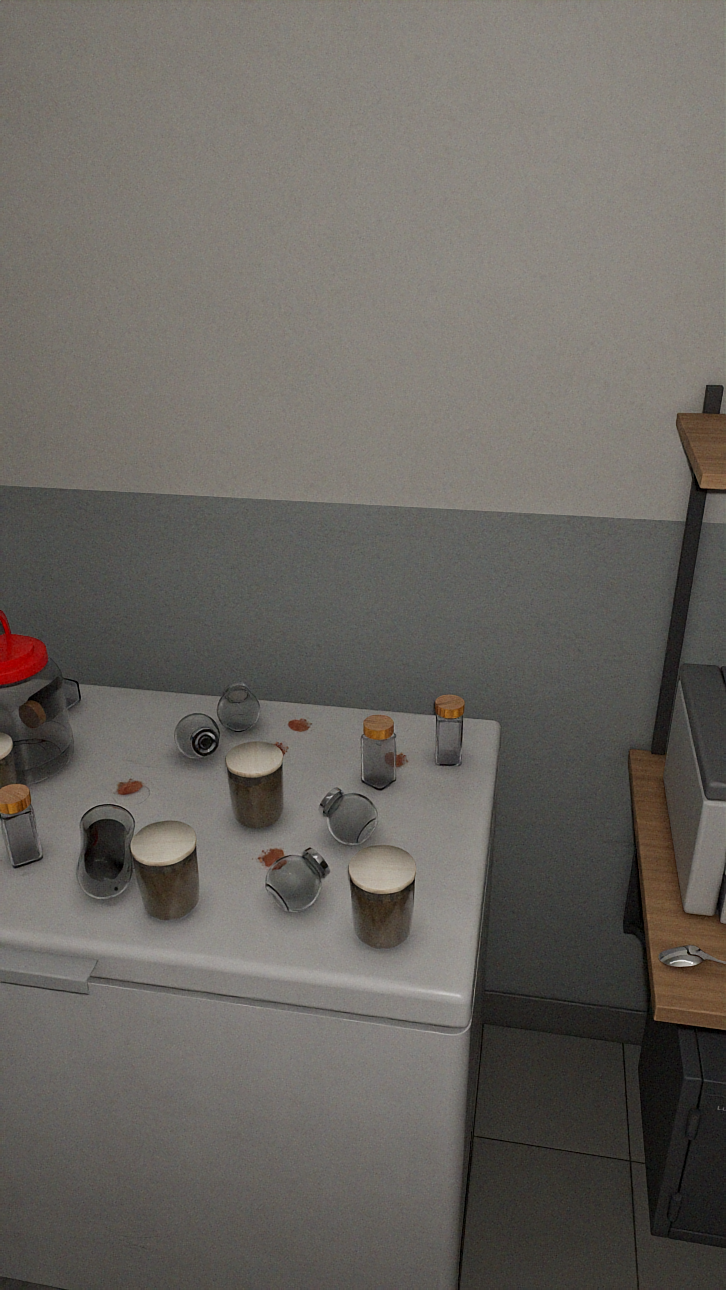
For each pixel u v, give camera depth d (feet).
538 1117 6.371
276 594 5.751
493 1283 5.452
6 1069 4.457
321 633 5.817
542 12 4.195
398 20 4.305
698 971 4.228
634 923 6.174
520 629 5.565
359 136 4.547
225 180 4.743
